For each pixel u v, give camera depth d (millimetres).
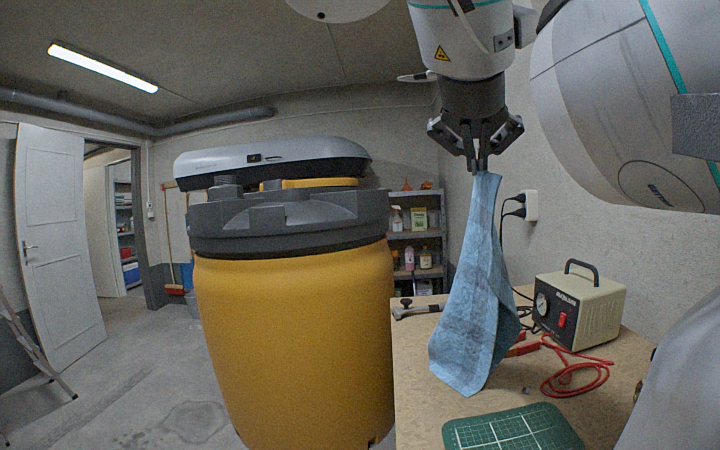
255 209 870
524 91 903
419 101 2748
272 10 1381
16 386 725
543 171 862
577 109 88
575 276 516
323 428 962
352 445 1021
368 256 1087
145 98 2158
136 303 3049
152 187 2986
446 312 453
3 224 934
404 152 2806
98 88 1607
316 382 943
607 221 546
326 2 177
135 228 2785
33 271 1137
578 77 79
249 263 904
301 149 2047
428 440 303
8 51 508
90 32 924
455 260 2296
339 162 2073
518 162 1054
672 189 60
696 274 258
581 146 98
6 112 837
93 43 1038
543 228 892
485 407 350
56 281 1401
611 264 530
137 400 1232
